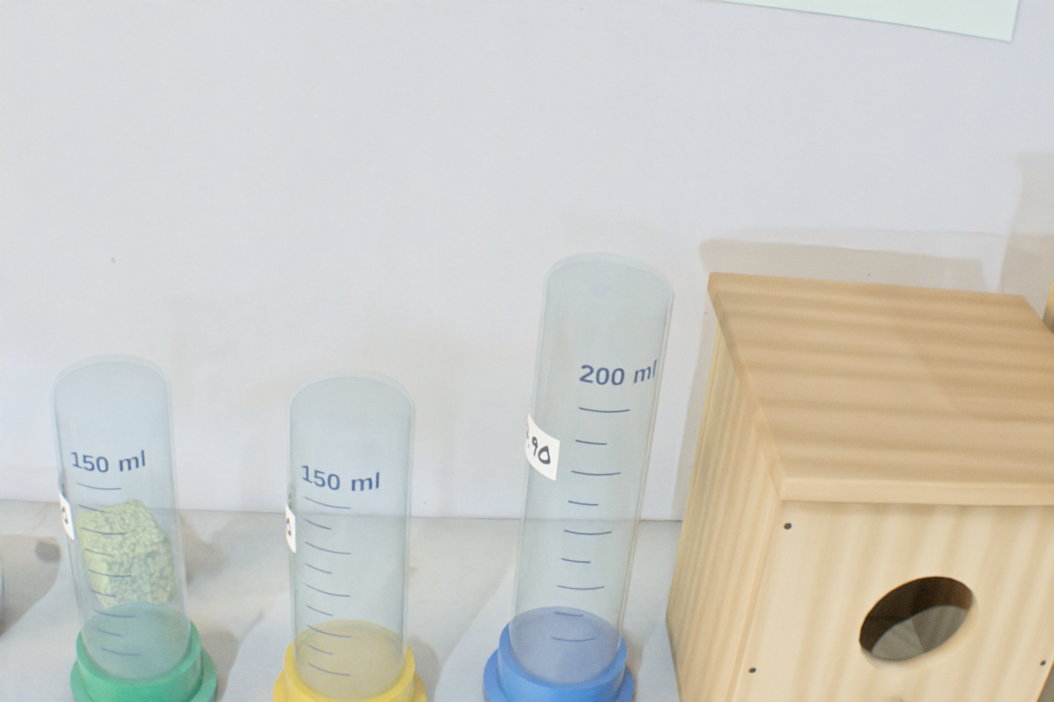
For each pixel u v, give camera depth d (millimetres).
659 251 548
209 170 513
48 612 509
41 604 513
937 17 506
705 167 532
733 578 430
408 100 507
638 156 527
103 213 516
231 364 555
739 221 545
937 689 420
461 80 505
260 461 579
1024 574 398
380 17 490
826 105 523
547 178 528
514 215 535
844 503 380
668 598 559
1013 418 395
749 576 408
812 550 388
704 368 577
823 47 511
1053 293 485
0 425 558
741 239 549
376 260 538
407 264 541
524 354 565
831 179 539
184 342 548
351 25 490
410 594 547
